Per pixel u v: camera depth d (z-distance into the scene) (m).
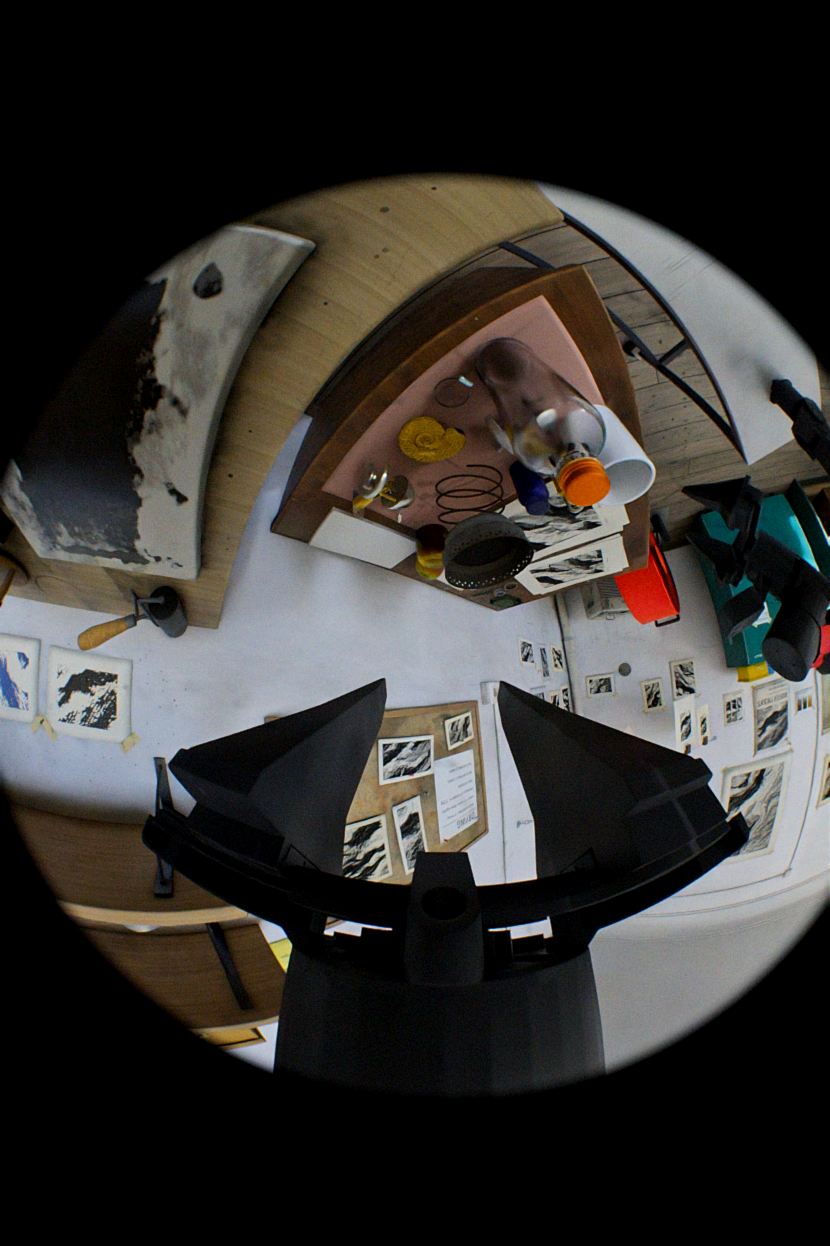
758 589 0.125
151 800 0.202
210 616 0.311
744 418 0.131
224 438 0.082
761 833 0.619
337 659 0.596
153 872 0.090
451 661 0.931
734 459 0.622
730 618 0.145
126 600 0.188
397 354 0.244
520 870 0.999
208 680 0.359
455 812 0.748
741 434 0.166
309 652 0.543
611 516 0.521
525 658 1.453
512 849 0.980
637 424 0.260
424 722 0.747
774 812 0.599
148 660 0.268
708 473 0.811
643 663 1.776
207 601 0.263
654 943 0.705
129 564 0.115
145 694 0.252
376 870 0.482
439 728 0.789
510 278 0.111
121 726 0.198
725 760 1.132
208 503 0.122
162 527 0.102
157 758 0.237
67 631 0.123
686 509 1.182
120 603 0.188
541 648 1.711
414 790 0.654
